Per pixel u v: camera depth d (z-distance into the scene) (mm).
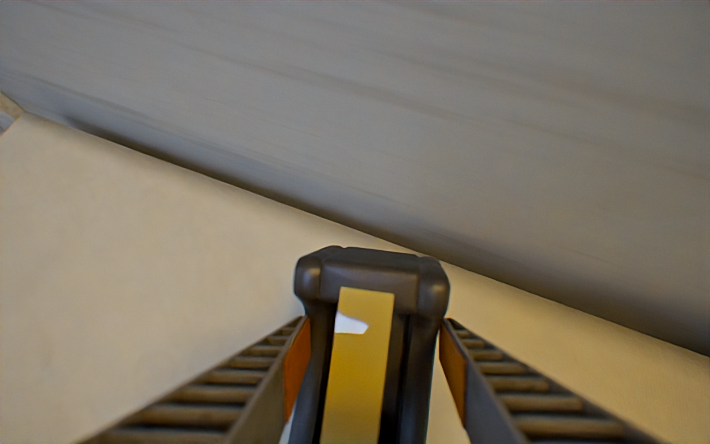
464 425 109
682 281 217
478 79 145
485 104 155
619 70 120
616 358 244
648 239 194
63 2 208
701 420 228
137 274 280
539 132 157
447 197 236
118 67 251
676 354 243
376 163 232
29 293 277
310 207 353
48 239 294
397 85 165
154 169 317
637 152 147
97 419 241
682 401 232
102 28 216
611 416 78
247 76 203
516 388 95
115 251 288
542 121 151
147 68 237
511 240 254
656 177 154
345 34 150
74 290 277
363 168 244
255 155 294
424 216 274
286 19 155
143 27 200
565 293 300
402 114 181
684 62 110
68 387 250
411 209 271
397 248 280
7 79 362
